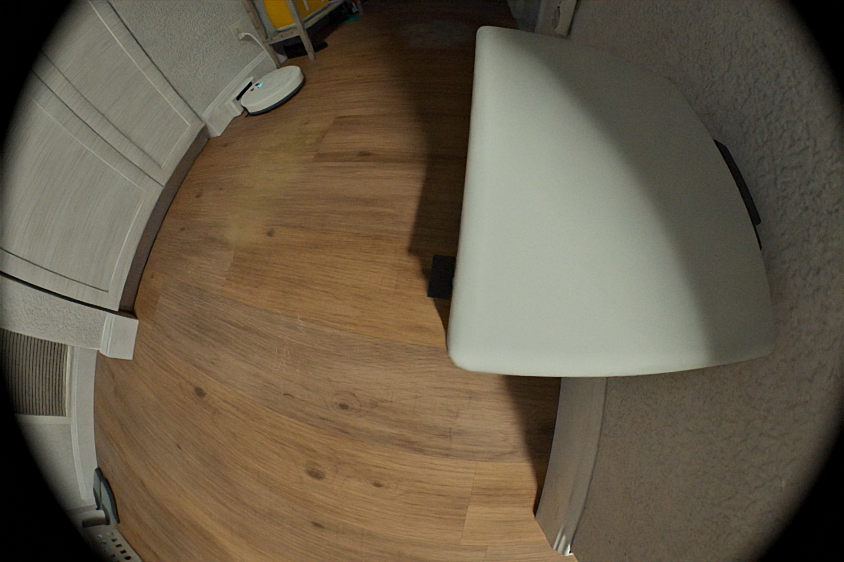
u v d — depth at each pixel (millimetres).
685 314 65
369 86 790
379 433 405
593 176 89
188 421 392
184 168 715
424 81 779
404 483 364
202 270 552
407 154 639
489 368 70
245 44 729
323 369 453
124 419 357
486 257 78
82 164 231
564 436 344
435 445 393
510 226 82
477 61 131
